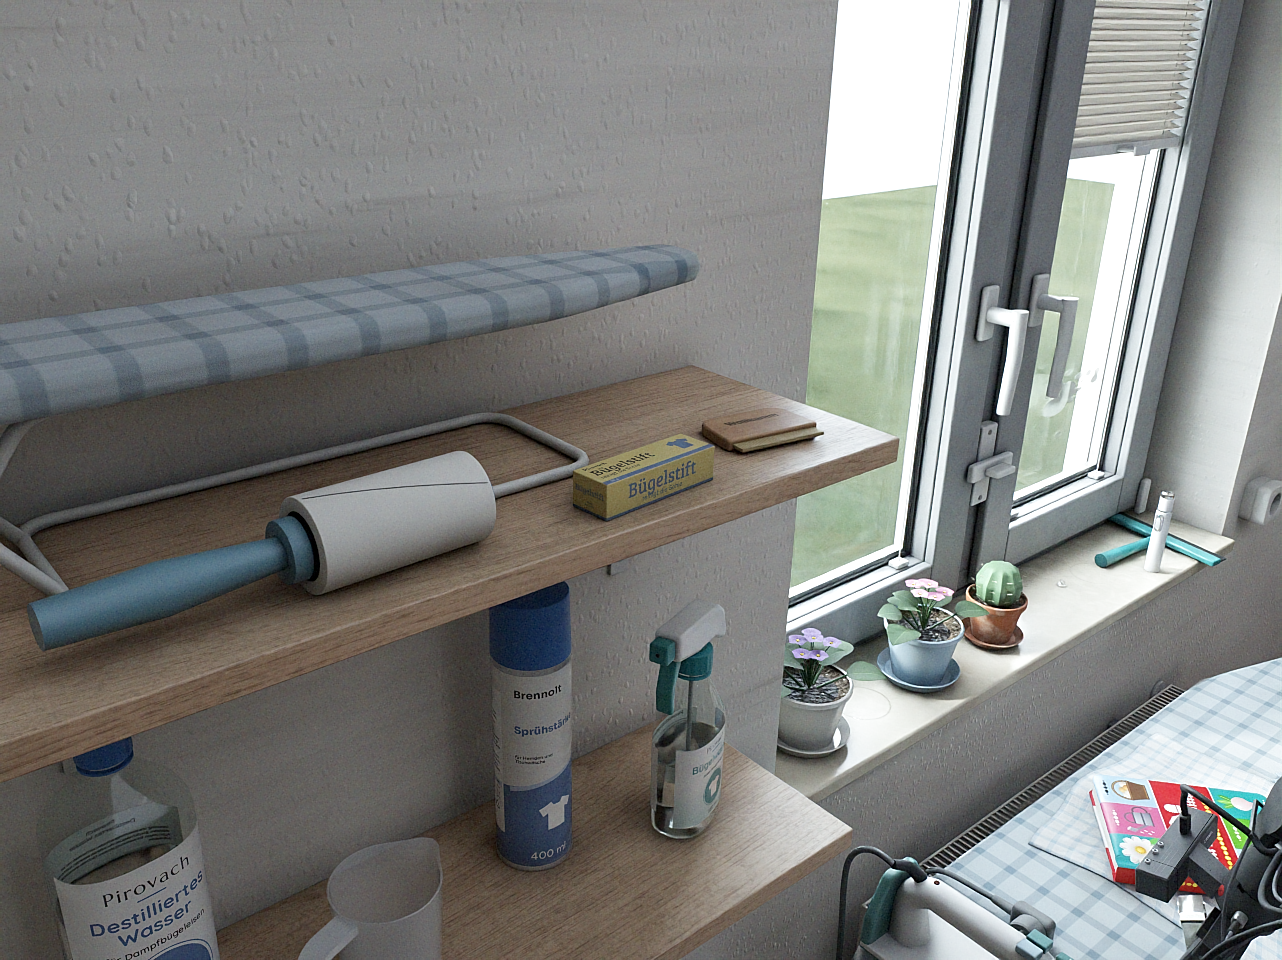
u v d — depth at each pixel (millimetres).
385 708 856
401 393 777
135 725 488
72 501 657
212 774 776
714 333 958
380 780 875
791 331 1022
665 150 861
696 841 916
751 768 1006
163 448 682
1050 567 1776
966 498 1577
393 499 571
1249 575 2060
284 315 605
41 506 646
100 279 628
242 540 626
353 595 570
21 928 720
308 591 572
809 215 989
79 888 618
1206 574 1914
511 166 777
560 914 840
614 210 847
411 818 908
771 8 885
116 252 629
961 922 1037
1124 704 1857
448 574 593
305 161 683
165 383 538
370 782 869
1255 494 1891
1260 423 1854
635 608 1003
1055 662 1626
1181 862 1029
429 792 912
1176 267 1771
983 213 1387
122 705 481
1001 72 1322
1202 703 1596
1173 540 1840
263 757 798
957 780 1539
